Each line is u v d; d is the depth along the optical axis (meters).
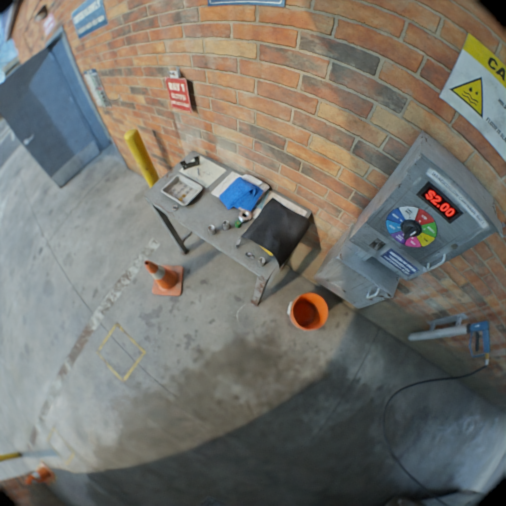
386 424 1.235
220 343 1.596
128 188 2.208
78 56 0.800
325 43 0.366
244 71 0.595
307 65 0.464
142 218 2.041
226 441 1.257
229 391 1.442
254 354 1.565
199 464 1.143
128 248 1.908
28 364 1.315
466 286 0.642
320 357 1.546
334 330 1.632
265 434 1.287
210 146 1.113
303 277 1.815
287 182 1.004
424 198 0.438
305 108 0.612
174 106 0.915
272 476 1.097
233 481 1.072
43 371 1.326
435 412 1.182
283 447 1.230
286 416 1.352
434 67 0.225
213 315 1.684
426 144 0.370
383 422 1.217
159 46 0.606
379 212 0.602
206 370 1.507
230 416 1.354
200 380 1.472
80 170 2.400
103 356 1.492
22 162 2.777
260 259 0.922
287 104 0.638
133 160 2.022
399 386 1.382
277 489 1.023
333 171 0.775
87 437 1.110
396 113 0.423
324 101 0.547
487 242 0.435
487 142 0.247
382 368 1.472
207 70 0.658
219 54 0.564
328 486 0.994
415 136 0.434
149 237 1.955
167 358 1.532
